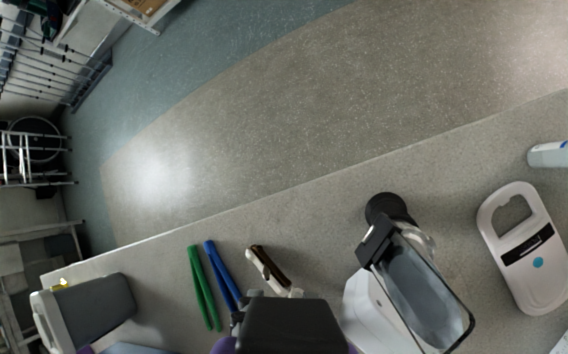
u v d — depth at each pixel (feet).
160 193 4.569
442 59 2.651
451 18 2.538
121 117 5.037
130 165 4.937
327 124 3.282
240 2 3.688
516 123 0.492
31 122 5.574
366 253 0.294
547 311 0.443
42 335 0.697
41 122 5.912
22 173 4.829
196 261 0.867
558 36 1.988
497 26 2.313
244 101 3.737
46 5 3.045
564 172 0.445
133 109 4.837
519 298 0.477
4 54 3.497
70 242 5.484
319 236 0.713
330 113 3.257
